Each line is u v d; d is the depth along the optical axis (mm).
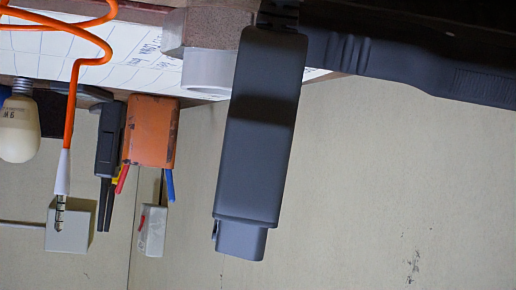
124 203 1562
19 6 425
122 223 1560
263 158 216
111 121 1138
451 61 278
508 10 315
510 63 279
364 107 663
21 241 1490
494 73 277
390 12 295
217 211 220
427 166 558
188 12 371
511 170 465
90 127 1539
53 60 643
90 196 1538
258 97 217
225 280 968
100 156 1133
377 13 292
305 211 758
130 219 1566
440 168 541
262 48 215
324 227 713
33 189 1499
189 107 1152
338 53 287
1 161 1478
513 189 461
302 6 290
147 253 1281
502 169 474
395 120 610
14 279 1485
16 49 591
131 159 994
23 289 1491
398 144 602
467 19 301
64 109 1049
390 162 610
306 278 737
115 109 1139
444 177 535
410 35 287
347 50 288
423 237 552
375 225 622
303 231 757
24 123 895
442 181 537
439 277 526
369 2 301
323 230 714
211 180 1074
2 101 1066
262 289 844
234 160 216
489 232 479
